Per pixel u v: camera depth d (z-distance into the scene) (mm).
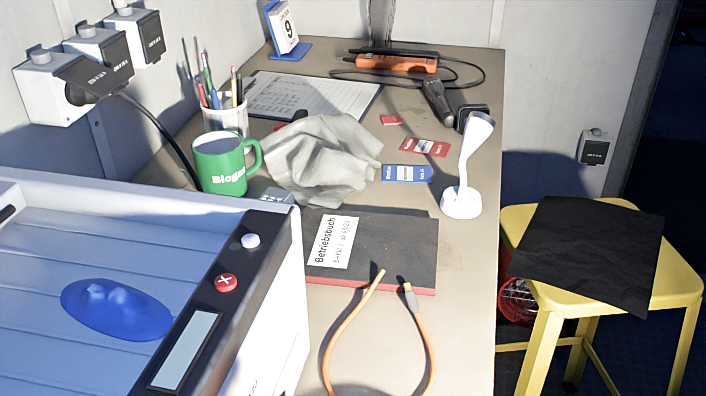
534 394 987
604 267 959
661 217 1066
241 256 501
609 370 1582
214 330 432
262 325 496
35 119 763
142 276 525
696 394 1516
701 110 2862
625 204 1106
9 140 741
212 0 1239
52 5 786
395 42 1555
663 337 1676
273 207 560
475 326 724
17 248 560
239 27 1391
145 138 1050
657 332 1691
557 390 1531
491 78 1353
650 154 2520
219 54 1303
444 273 804
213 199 572
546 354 943
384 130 1148
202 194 580
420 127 1157
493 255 835
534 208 1098
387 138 1122
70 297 498
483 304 755
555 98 1557
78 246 562
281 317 549
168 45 1088
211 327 431
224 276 474
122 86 751
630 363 1601
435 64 1368
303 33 1617
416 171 1019
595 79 1505
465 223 898
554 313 903
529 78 1543
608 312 906
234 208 561
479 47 1527
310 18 1588
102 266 534
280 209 557
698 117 2801
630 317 1740
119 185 595
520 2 1441
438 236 872
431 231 859
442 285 785
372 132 1142
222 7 1289
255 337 482
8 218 595
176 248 558
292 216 552
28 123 770
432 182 993
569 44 1470
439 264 820
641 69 1460
